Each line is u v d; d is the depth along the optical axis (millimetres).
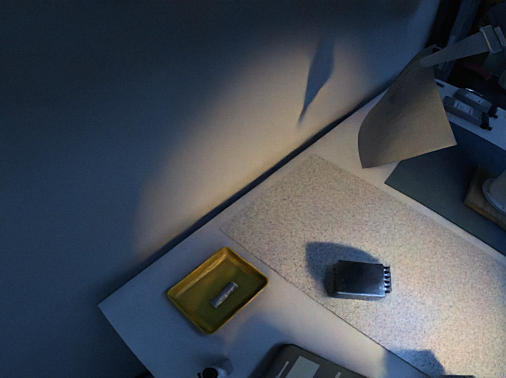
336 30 412
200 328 315
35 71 149
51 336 330
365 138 376
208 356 308
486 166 556
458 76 2906
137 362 738
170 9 196
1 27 110
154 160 307
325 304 354
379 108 334
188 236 484
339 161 568
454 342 291
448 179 524
